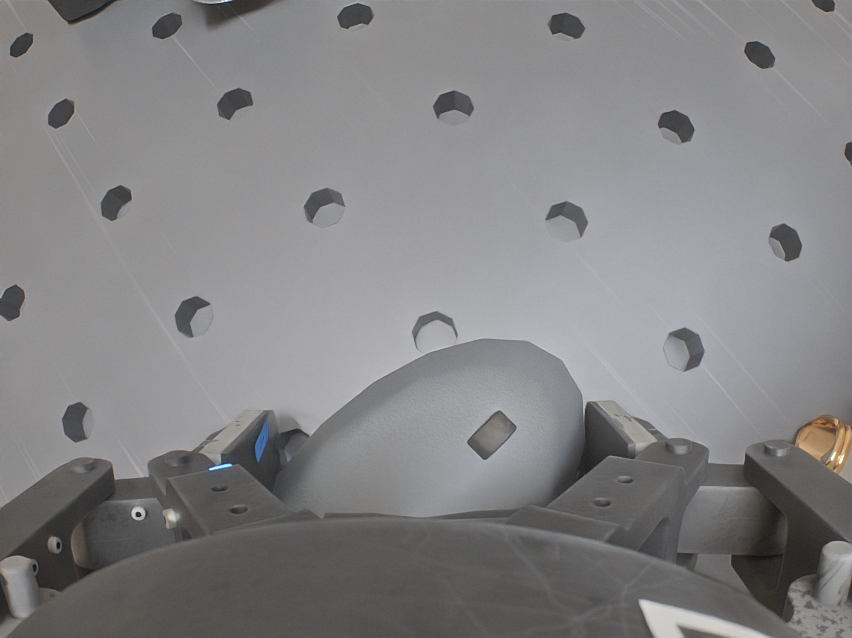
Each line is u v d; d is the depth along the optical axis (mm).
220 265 177
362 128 184
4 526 76
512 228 176
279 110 187
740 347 166
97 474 101
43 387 171
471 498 128
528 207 177
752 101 182
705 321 168
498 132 182
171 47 195
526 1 193
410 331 170
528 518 68
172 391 169
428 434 132
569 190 177
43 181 187
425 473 128
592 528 64
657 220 174
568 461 141
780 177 176
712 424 161
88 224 182
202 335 173
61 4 189
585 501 77
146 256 179
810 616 62
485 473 129
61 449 167
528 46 189
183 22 197
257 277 176
